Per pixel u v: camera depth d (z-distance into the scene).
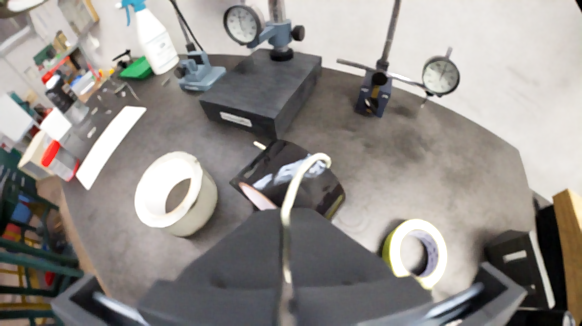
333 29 0.306
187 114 0.334
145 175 0.205
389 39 0.203
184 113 0.337
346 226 0.205
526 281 0.076
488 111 0.244
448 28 0.188
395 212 0.207
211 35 0.430
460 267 0.155
